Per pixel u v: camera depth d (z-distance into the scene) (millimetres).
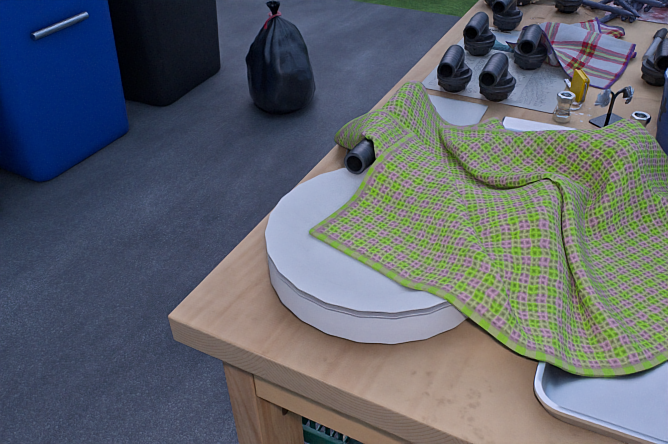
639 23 1186
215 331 588
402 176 674
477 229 609
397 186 669
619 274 633
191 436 1405
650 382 531
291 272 568
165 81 2608
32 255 1914
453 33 1165
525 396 523
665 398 518
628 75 1008
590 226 676
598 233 676
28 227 2026
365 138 705
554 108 922
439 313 540
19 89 2002
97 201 2134
